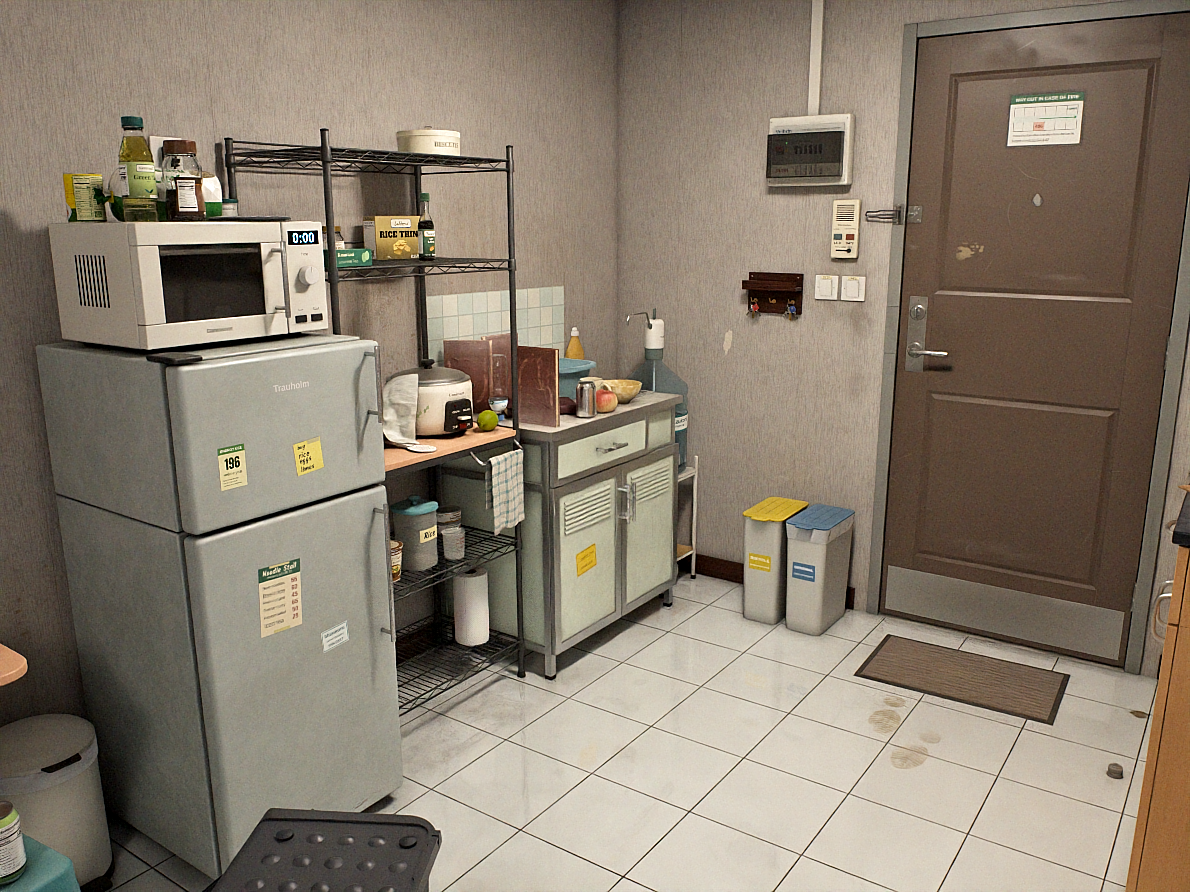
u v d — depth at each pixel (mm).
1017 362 3127
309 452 2041
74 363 1989
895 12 3132
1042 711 2847
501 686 3033
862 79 3236
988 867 2165
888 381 3377
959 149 3103
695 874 2151
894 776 2529
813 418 3579
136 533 1974
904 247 3269
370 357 2147
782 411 3646
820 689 3005
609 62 3722
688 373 3853
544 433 2876
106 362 1913
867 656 3232
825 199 3391
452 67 3042
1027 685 3009
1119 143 2839
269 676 2032
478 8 3101
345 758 2244
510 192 2741
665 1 3597
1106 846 2232
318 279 2183
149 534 1944
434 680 3073
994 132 3033
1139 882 1859
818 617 3370
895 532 3481
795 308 3500
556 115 3500
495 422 2871
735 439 3787
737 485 3822
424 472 3183
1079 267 2967
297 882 1396
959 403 3261
